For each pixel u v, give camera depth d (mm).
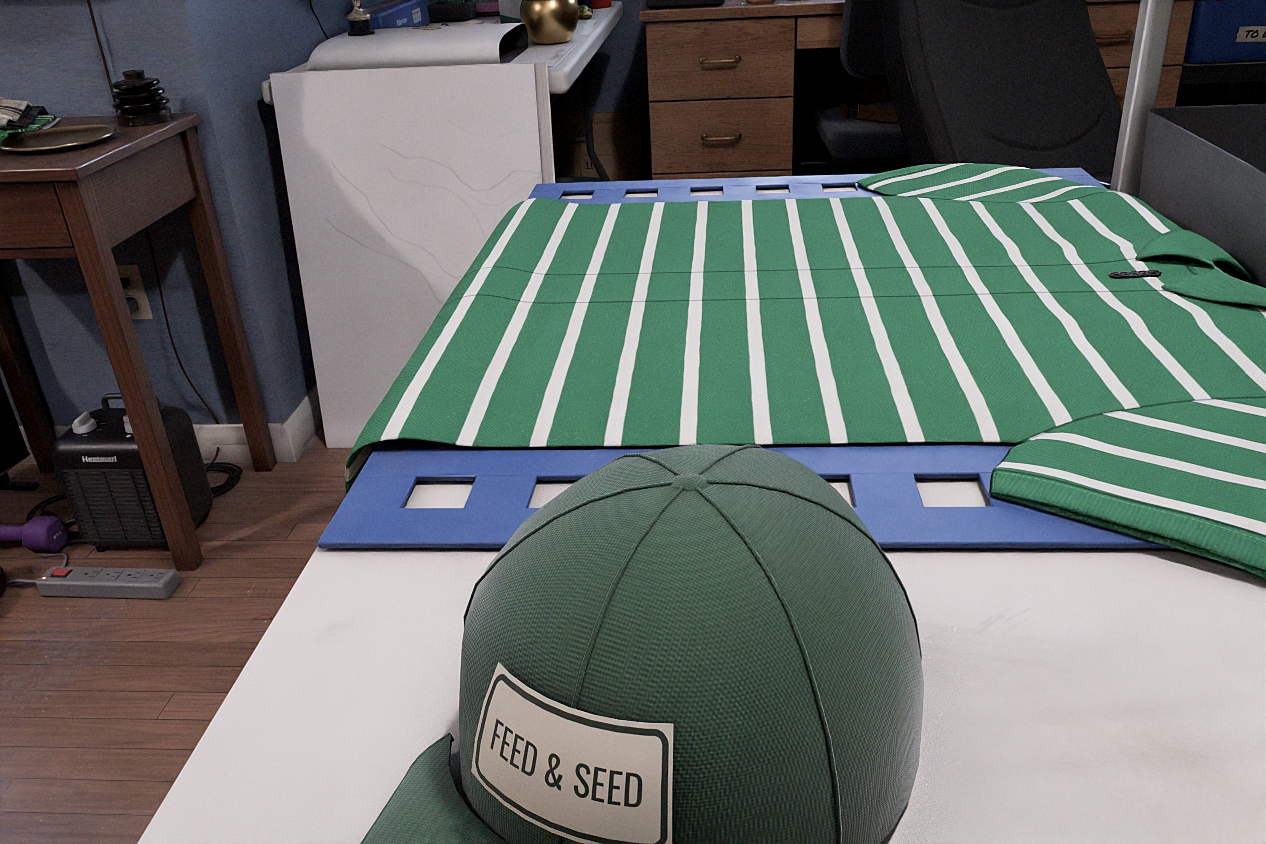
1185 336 701
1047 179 1063
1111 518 509
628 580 326
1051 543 506
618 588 325
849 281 826
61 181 1500
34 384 2100
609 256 912
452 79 1924
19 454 2140
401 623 484
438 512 558
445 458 611
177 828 383
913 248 892
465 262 2042
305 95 1955
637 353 722
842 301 788
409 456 615
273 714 434
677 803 310
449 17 2703
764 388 663
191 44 1787
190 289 2005
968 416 617
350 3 2535
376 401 2158
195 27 1792
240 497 2039
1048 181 1056
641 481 369
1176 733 400
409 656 463
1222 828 360
